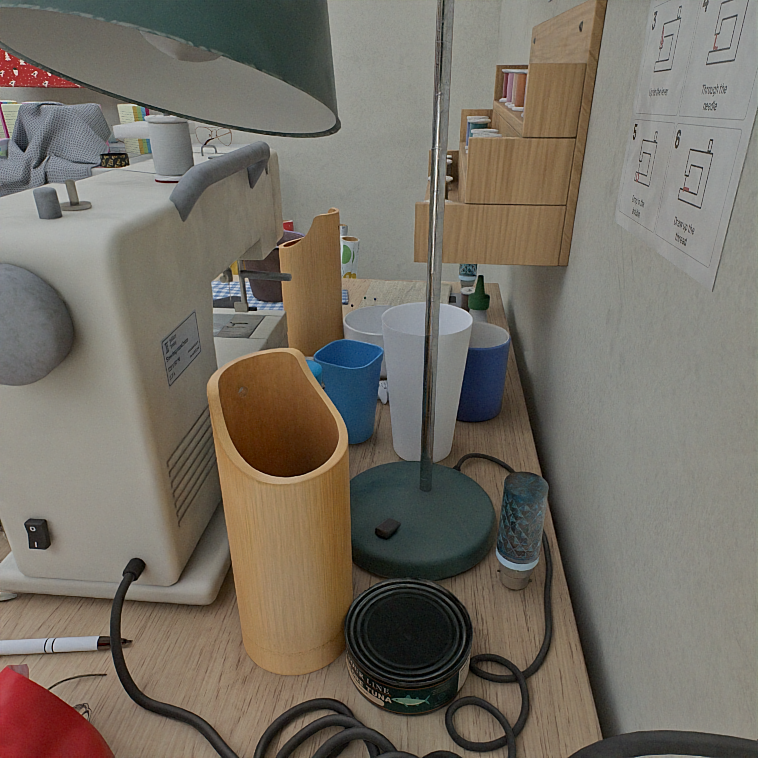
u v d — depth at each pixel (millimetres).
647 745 140
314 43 212
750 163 265
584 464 523
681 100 344
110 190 432
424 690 370
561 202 600
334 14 1741
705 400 296
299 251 751
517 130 617
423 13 1718
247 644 415
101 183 459
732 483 267
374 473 573
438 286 456
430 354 480
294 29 202
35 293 323
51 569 442
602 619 452
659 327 361
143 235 362
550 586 473
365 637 398
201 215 446
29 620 449
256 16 191
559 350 651
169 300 400
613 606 427
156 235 378
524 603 462
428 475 533
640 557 377
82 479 401
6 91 1930
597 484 480
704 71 316
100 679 406
